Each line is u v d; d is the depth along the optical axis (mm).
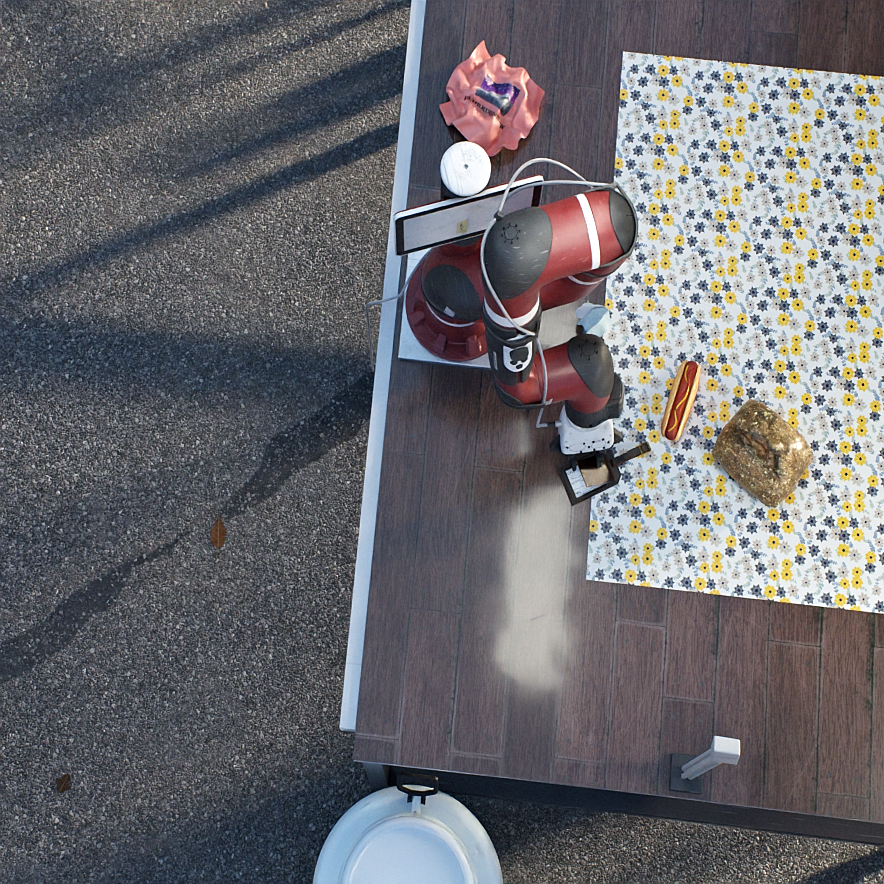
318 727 3958
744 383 3265
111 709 3960
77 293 4187
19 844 3890
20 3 4357
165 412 4122
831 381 3269
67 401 4125
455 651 3141
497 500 3207
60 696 3965
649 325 3289
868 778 3102
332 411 4130
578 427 3038
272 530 4061
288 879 3880
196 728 3953
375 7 4372
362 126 4298
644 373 3267
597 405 2956
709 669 3141
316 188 4259
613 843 3910
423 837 3342
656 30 3429
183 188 4253
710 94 3399
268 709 3965
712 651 3149
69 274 4197
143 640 3997
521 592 3168
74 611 4010
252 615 4014
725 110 3392
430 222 2778
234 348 4162
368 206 4250
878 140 3382
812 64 3417
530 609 3161
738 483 3199
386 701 3118
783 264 3321
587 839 3911
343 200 4253
